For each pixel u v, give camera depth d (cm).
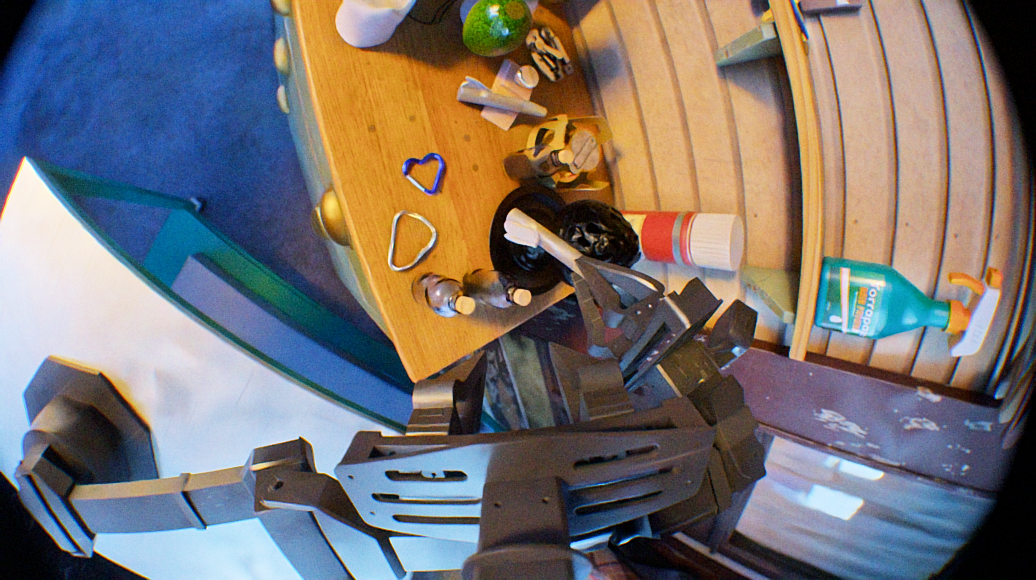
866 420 24.6
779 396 36.9
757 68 27.1
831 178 25.3
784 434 36.7
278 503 12.5
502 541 8.0
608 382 13.8
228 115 77.3
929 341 17.3
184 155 71.0
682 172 42.6
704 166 39.0
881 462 22.0
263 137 86.2
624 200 53.0
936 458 13.6
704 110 35.5
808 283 22.4
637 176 49.3
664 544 91.5
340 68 28.0
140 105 56.5
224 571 24.2
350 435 35.1
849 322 21.9
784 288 30.5
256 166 86.8
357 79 29.3
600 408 12.7
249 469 16.4
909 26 9.0
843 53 17.5
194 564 21.6
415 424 13.2
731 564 71.7
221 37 67.9
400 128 33.1
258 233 90.8
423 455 10.3
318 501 13.2
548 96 43.5
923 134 13.3
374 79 30.3
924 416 16.5
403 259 35.7
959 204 11.4
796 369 33.7
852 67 17.5
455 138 36.9
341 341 91.9
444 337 39.8
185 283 56.9
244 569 26.1
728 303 44.0
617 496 10.9
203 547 22.9
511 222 31.4
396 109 32.4
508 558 7.2
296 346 75.5
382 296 34.8
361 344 95.6
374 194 32.8
